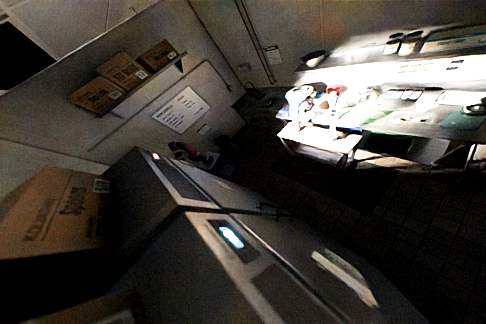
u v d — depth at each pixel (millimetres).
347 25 1287
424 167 1626
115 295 284
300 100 1563
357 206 1728
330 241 1273
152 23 1732
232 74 2736
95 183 613
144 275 330
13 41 750
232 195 944
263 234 527
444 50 1002
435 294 1165
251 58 2205
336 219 1741
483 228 1260
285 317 231
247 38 1918
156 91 2058
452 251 1255
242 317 218
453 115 1157
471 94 1213
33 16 702
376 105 1538
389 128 1334
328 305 323
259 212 905
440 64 1216
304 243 717
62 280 375
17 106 1377
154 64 1670
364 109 1565
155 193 507
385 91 1604
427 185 1582
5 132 1396
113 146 2009
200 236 331
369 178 1853
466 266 1183
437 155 1526
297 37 1592
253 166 2811
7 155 1228
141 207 492
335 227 1698
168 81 2101
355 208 1725
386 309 453
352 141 1442
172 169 812
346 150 1411
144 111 2068
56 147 1659
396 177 1743
